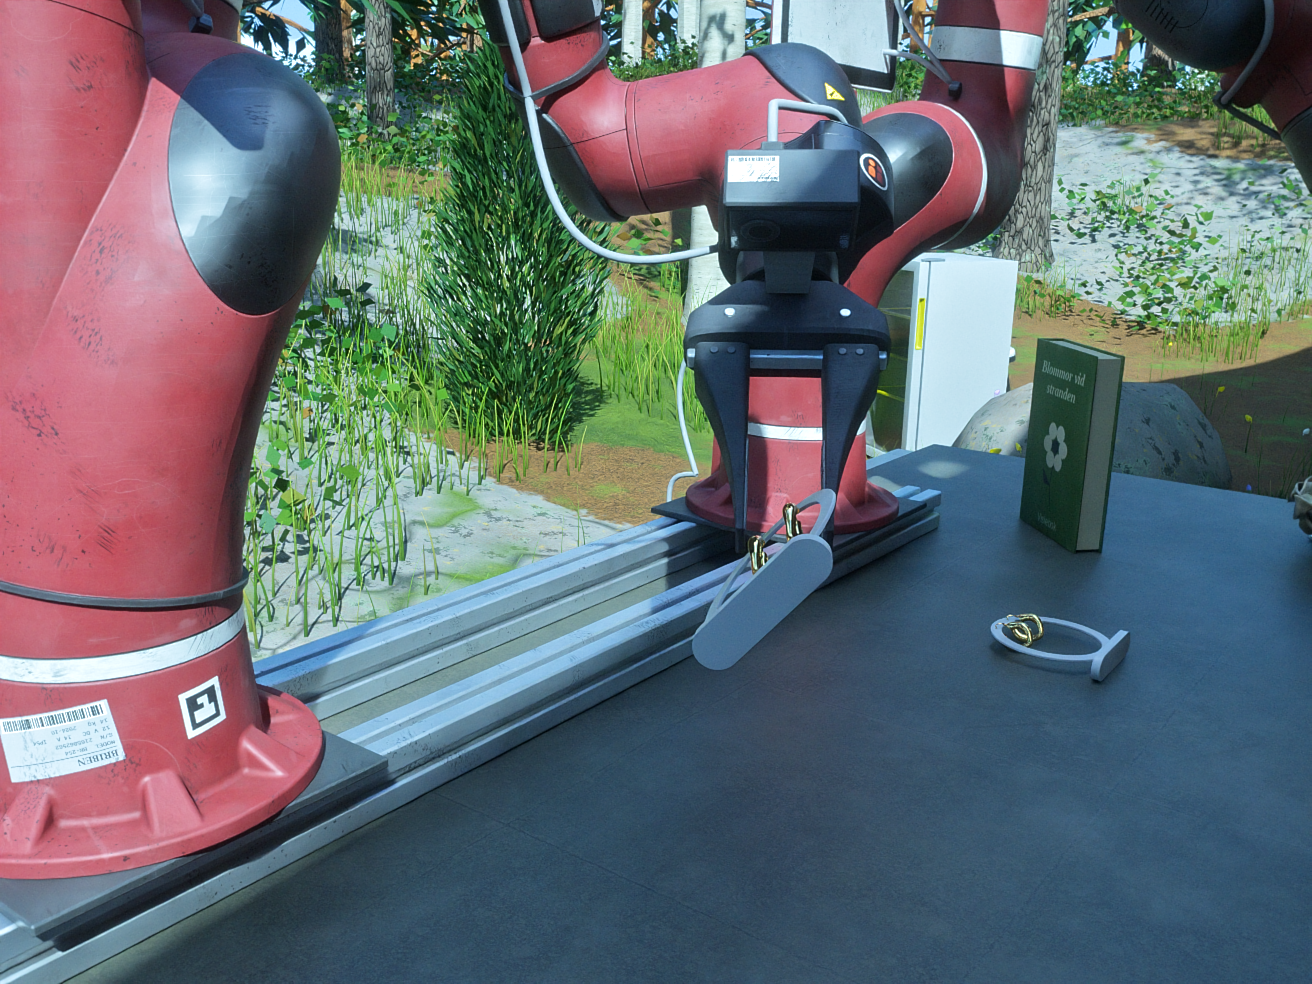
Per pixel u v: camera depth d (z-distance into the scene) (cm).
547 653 84.1
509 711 77.8
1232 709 87.1
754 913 62.0
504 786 74.1
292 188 57.6
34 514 55.1
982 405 497.2
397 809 71.2
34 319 54.4
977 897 63.8
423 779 72.5
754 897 63.4
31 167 53.2
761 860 66.8
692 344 65.1
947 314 481.1
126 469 55.2
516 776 75.4
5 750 57.9
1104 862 67.3
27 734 57.5
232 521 60.9
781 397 111.1
